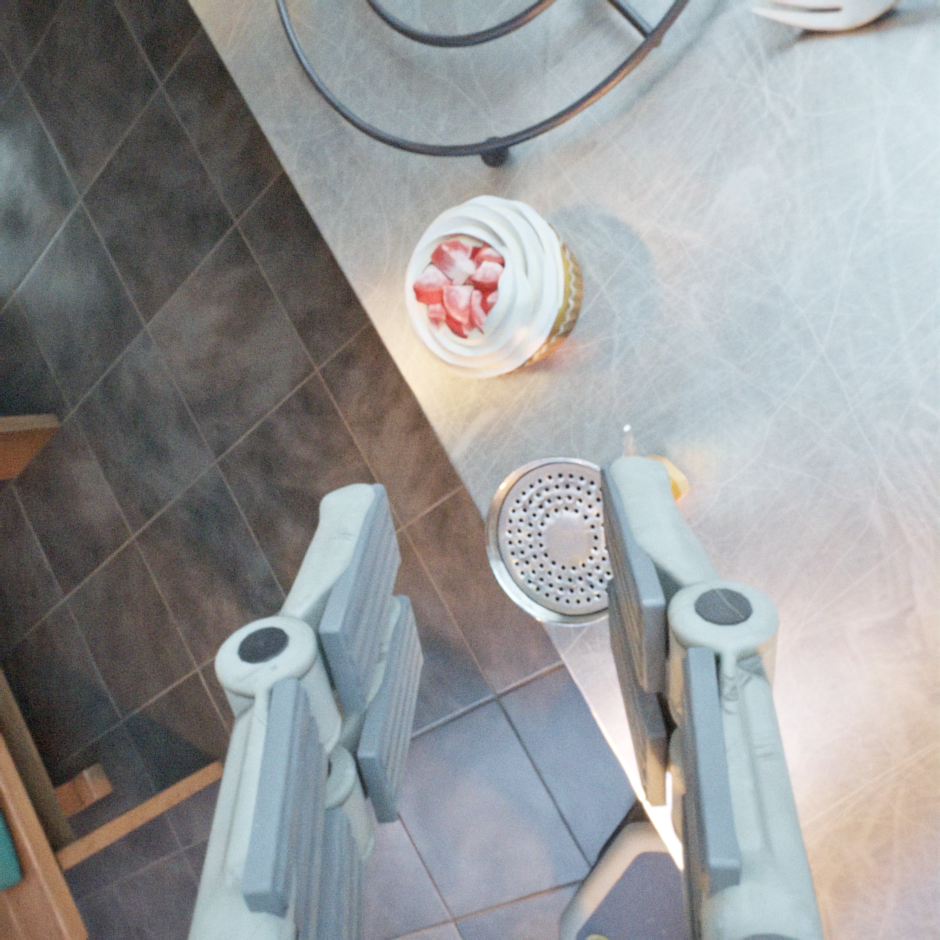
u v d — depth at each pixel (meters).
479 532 1.350
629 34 0.287
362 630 0.137
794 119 0.264
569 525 0.229
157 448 1.733
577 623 0.226
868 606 0.273
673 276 0.291
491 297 0.276
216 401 1.623
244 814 0.097
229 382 1.597
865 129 0.255
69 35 1.694
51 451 1.928
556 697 1.319
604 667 0.327
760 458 0.285
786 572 0.285
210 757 1.786
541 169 0.311
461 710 1.420
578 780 1.319
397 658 0.164
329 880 0.121
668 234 0.290
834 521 0.275
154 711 1.865
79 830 2.095
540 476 0.230
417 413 1.380
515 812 1.391
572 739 1.315
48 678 2.070
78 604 1.959
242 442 1.602
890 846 0.280
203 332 1.614
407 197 0.343
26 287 1.889
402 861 1.540
